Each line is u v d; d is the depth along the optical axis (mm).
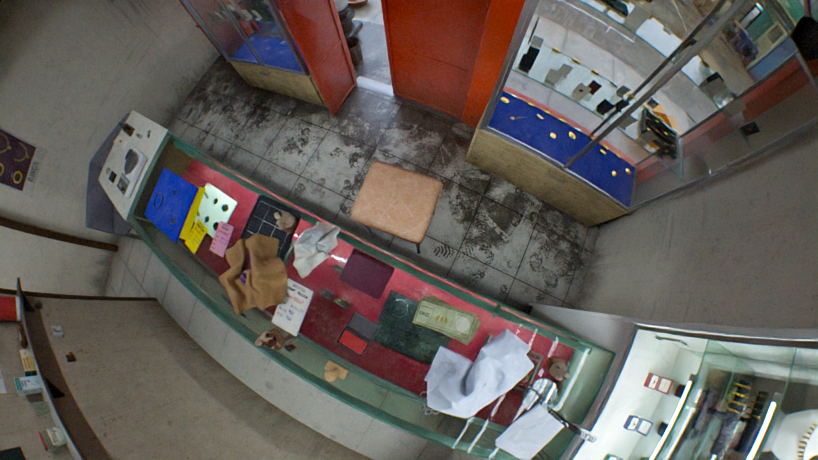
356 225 1668
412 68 1479
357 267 679
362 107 1823
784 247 272
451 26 1049
